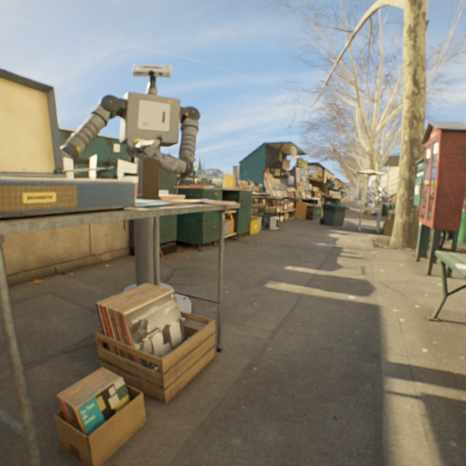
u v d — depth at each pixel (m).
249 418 0.908
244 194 4.479
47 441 0.720
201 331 1.152
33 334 1.294
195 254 3.379
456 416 0.875
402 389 1.041
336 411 0.939
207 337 1.281
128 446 0.740
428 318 1.704
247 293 2.177
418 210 4.407
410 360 1.253
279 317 1.770
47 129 0.807
